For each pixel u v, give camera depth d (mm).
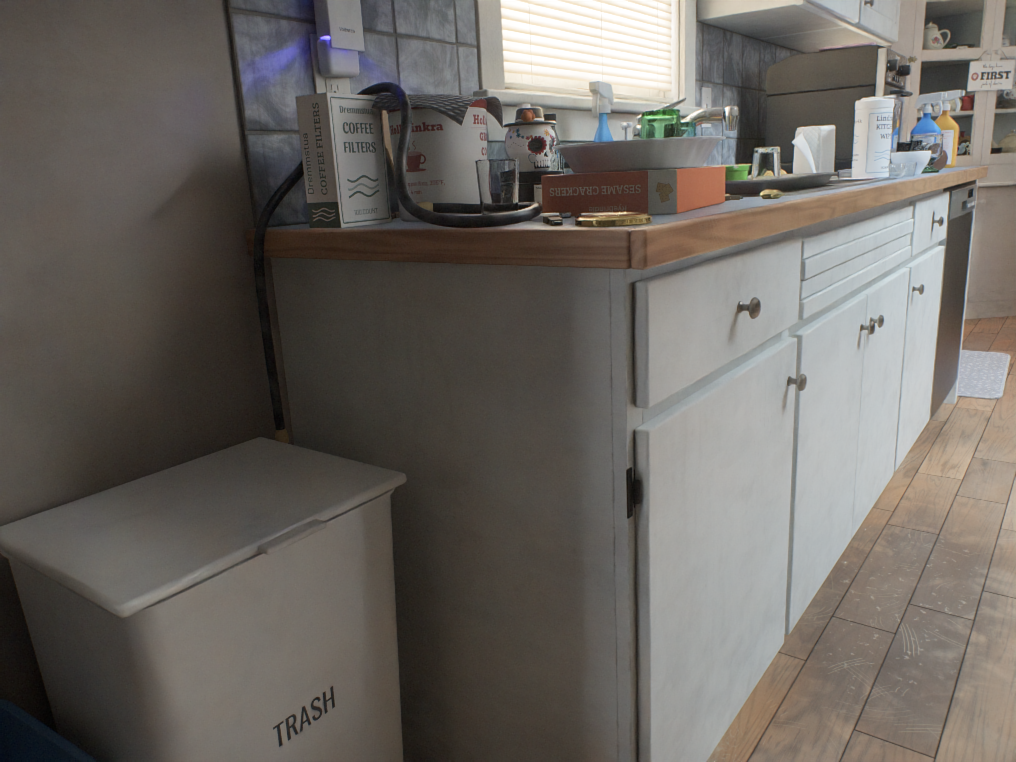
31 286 925
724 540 1112
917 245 2065
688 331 930
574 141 1819
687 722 1074
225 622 801
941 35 4703
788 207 1100
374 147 1097
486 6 1499
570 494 943
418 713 1228
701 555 1046
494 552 1044
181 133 1053
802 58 2400
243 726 839
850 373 1616
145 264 1033
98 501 945
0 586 934
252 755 854
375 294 1066
